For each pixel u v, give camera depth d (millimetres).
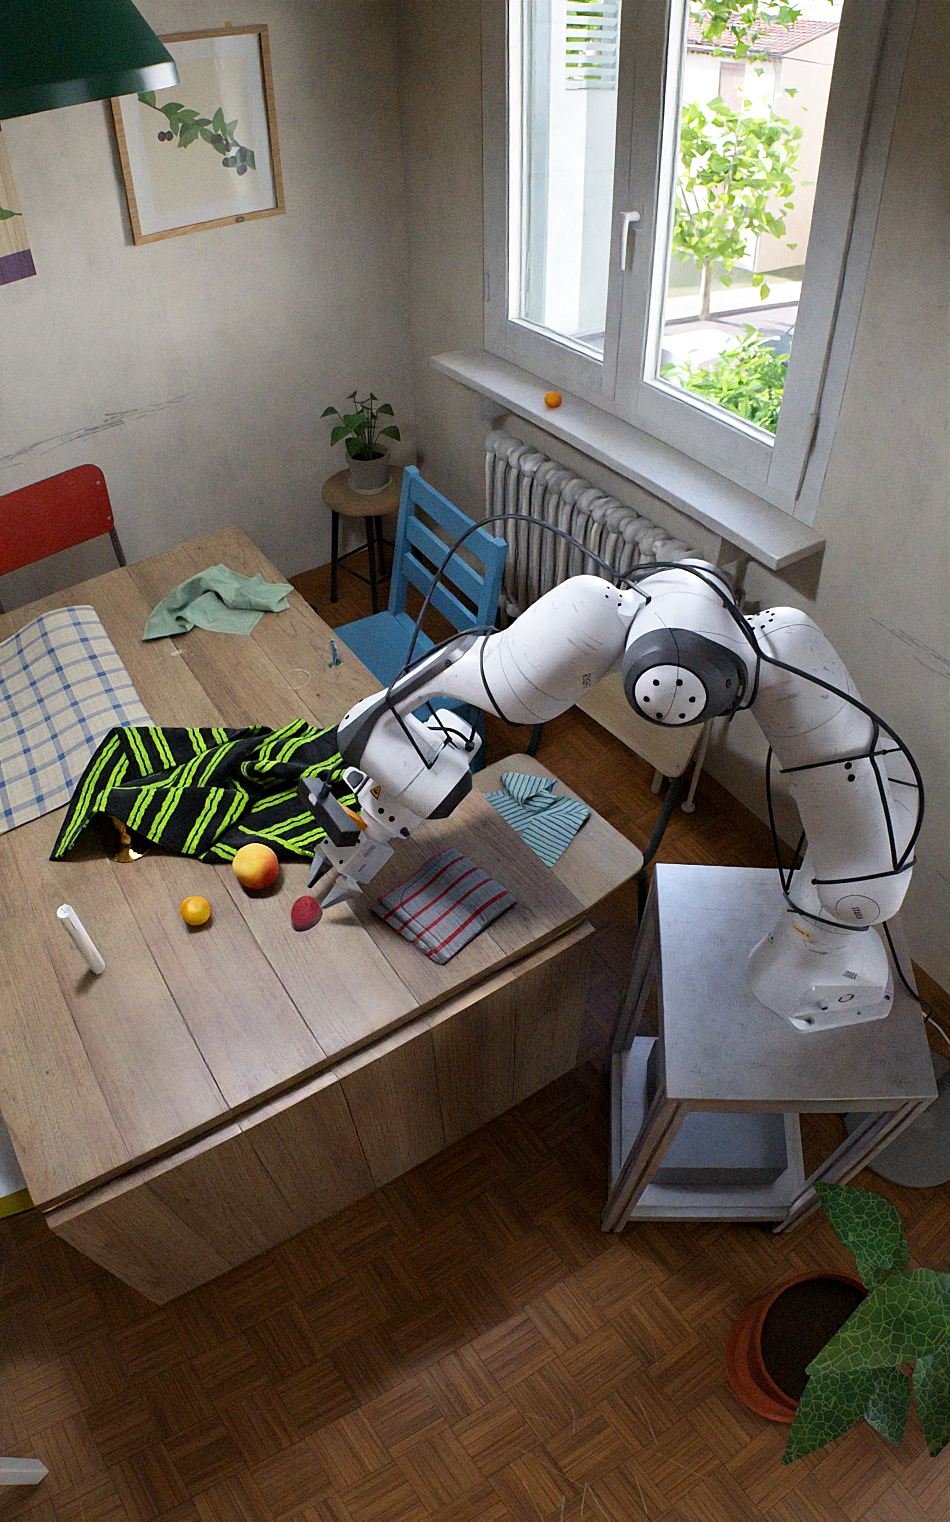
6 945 1224
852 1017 1142
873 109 1140
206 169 2018
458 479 2862
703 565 906
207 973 1197
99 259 2031
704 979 1207
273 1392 1390
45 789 1436
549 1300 1517
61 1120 1037
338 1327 1484
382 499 2684
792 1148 1568
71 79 526
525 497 2362
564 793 1825
